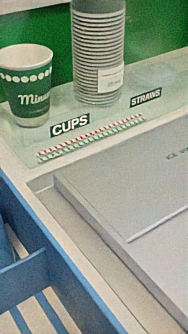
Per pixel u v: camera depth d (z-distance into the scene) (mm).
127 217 385
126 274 354
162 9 733
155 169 449
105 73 569
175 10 755
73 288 277
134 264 345
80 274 260
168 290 317
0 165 494
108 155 472
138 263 339
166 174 441
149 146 487
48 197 440
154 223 379
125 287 343
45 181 463
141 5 696
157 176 438
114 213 390
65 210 423
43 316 324
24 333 304
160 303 332
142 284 346
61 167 485
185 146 487
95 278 354
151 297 335
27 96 518
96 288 345
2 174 348
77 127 483
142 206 398
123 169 449
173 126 526
